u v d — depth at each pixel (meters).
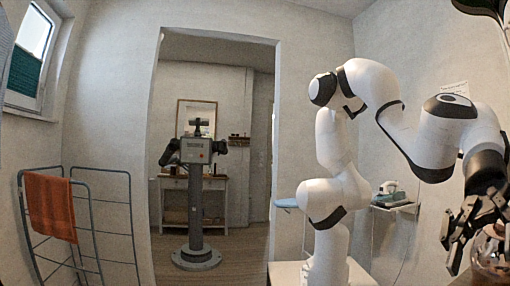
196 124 2.203
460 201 0.902
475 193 0.203
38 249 0.751
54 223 0.676
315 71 1.800
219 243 2.605
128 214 1.336
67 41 1.119
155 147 3.005
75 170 1.237
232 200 3.269
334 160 0.669
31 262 0.629
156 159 2.999
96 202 1.271
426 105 0.336
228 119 3.327
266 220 3.608
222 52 2.923
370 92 0.501
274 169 1.722
